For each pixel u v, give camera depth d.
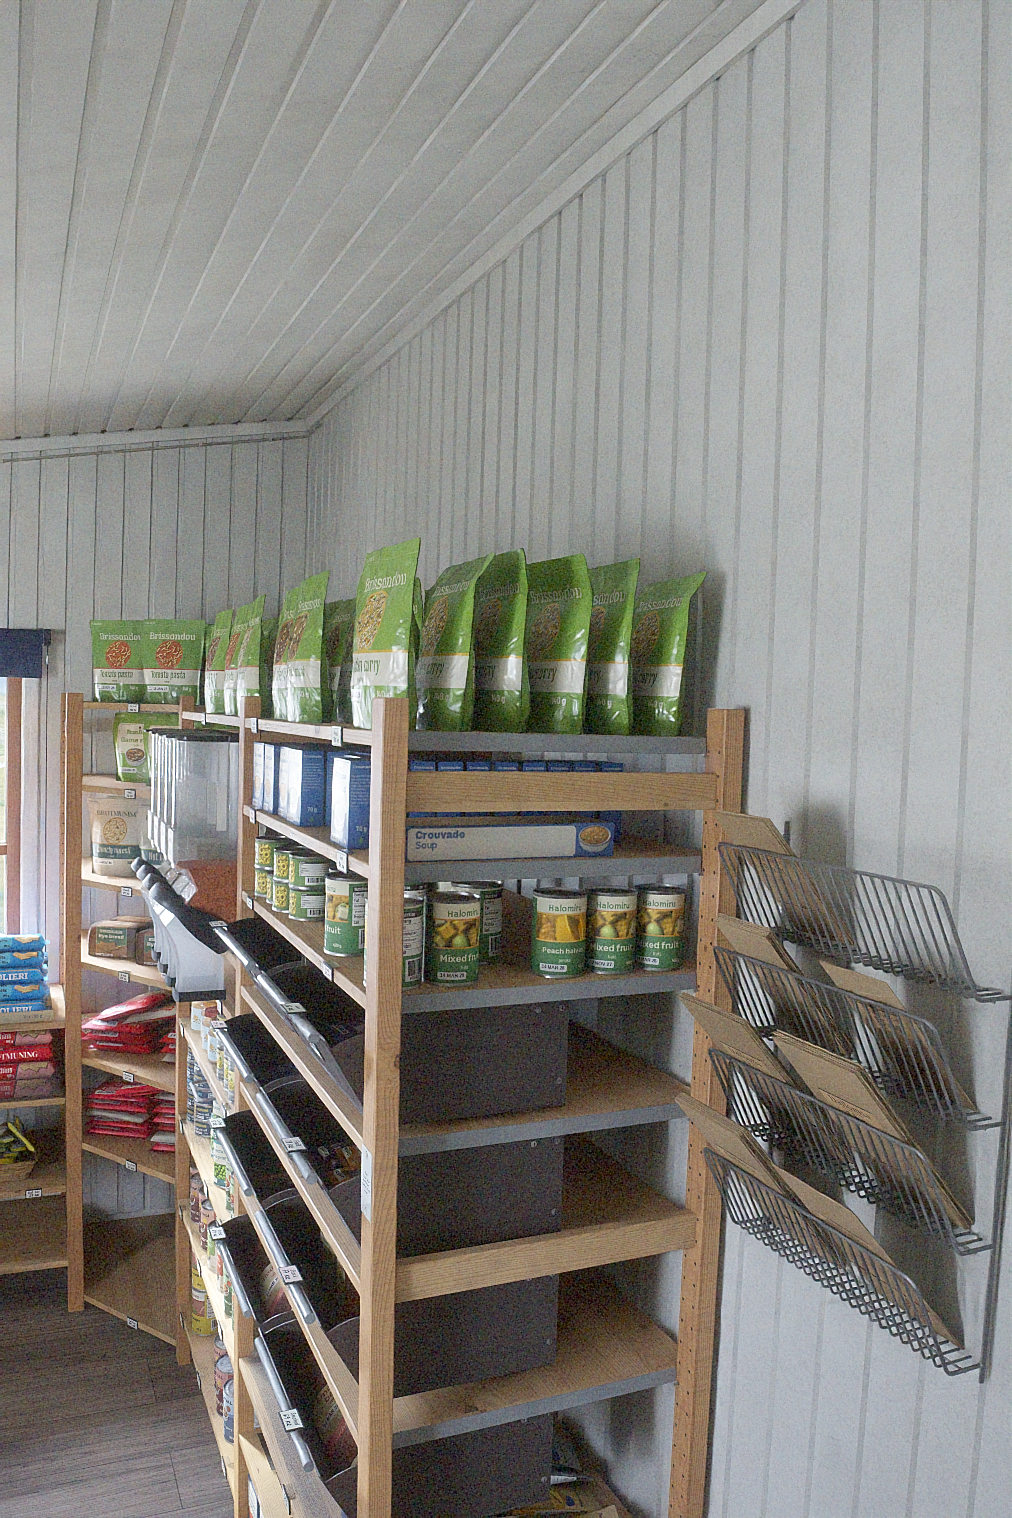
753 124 1.509
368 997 1.343
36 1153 3.232
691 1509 1.547
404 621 1.374
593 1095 1.559
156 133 1.597
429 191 1.988
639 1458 1.746
